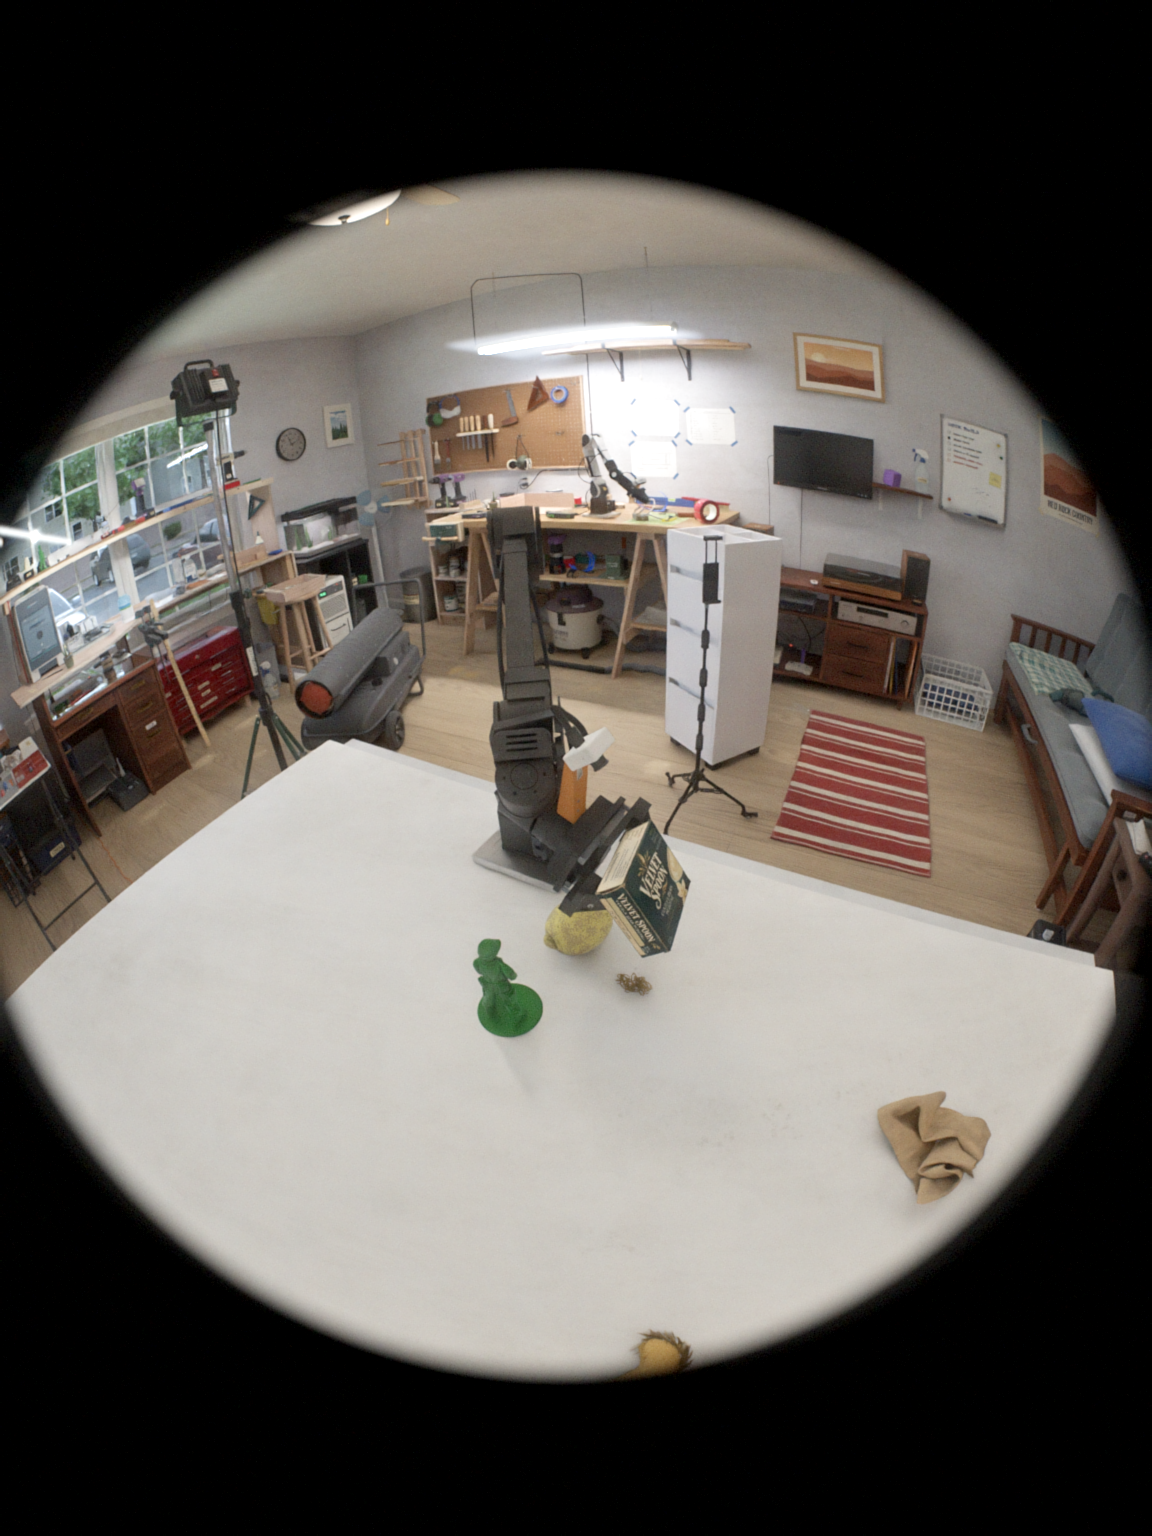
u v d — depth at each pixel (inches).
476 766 97.89
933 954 26.48
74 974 26.64
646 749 99.23
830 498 104.72
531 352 115.54
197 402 45.53
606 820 23.54
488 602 134.78
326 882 34.89
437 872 35.38
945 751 93.32
